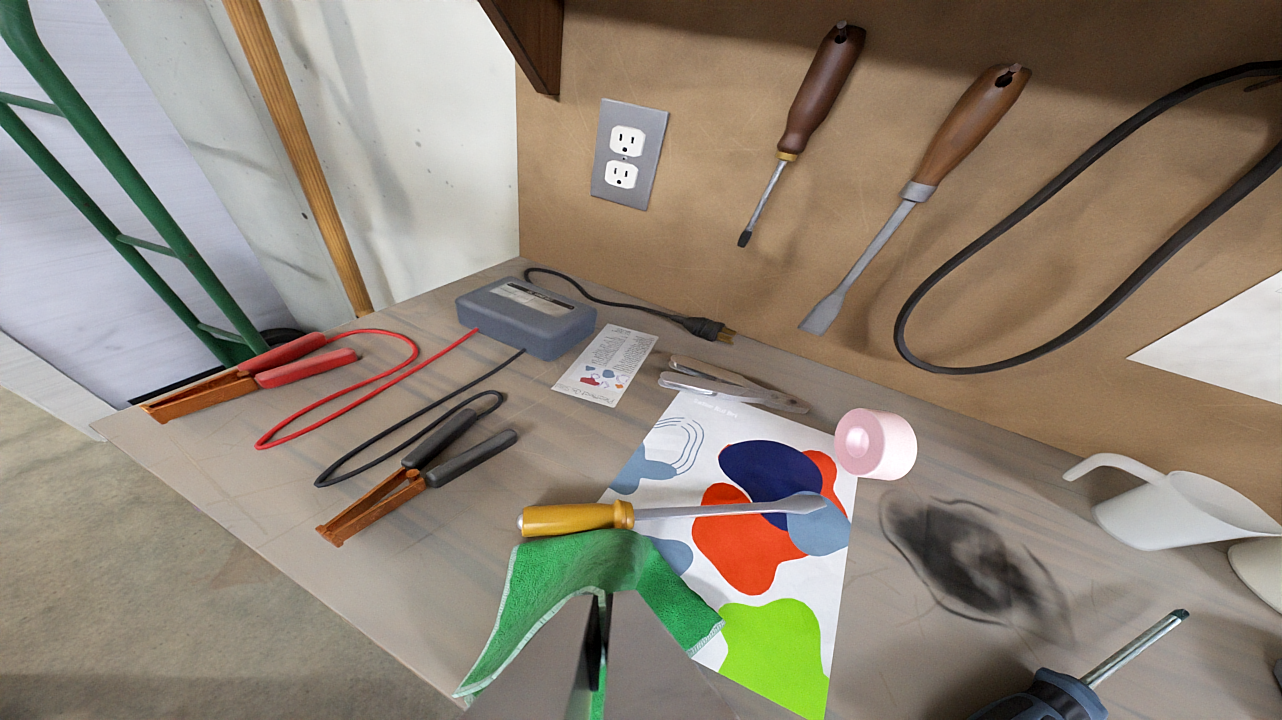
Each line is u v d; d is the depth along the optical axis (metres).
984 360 0.392
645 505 0.307
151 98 0.787
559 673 0.088
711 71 0.342
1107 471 0.400
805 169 0.357
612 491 0.312
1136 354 0.334
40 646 0.716
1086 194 0.288
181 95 0.746
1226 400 0.327
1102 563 0.318
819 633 0.253
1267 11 0.213
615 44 0.362
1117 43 0.241
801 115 0.307
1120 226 0.290
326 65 0.542
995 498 0.356
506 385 0.387
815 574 0.282
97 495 0.926
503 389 0.383
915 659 0.249
